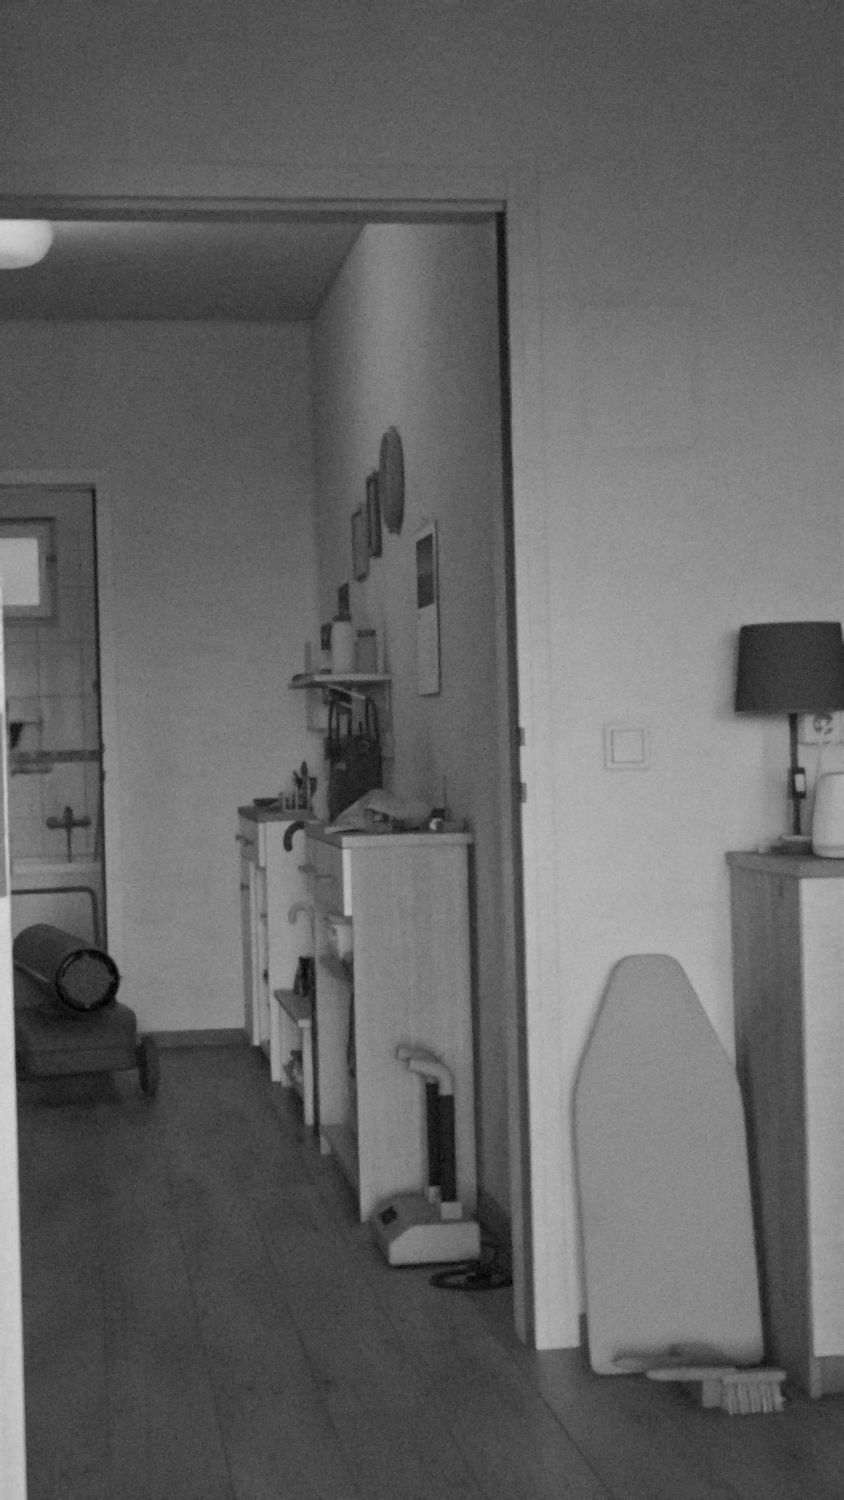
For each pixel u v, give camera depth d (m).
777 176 4.032
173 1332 4.146
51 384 8.011
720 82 4.016
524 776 3.959
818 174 4.043
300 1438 3.494
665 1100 3.889
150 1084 6.965
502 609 4.015
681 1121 3.885
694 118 4.009
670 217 4.003
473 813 5.097
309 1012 6.480
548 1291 3.965
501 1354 3.938
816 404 4.042
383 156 3.928
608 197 3.986
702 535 4.011
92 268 7.172
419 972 5.072
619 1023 3.904
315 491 8.148
